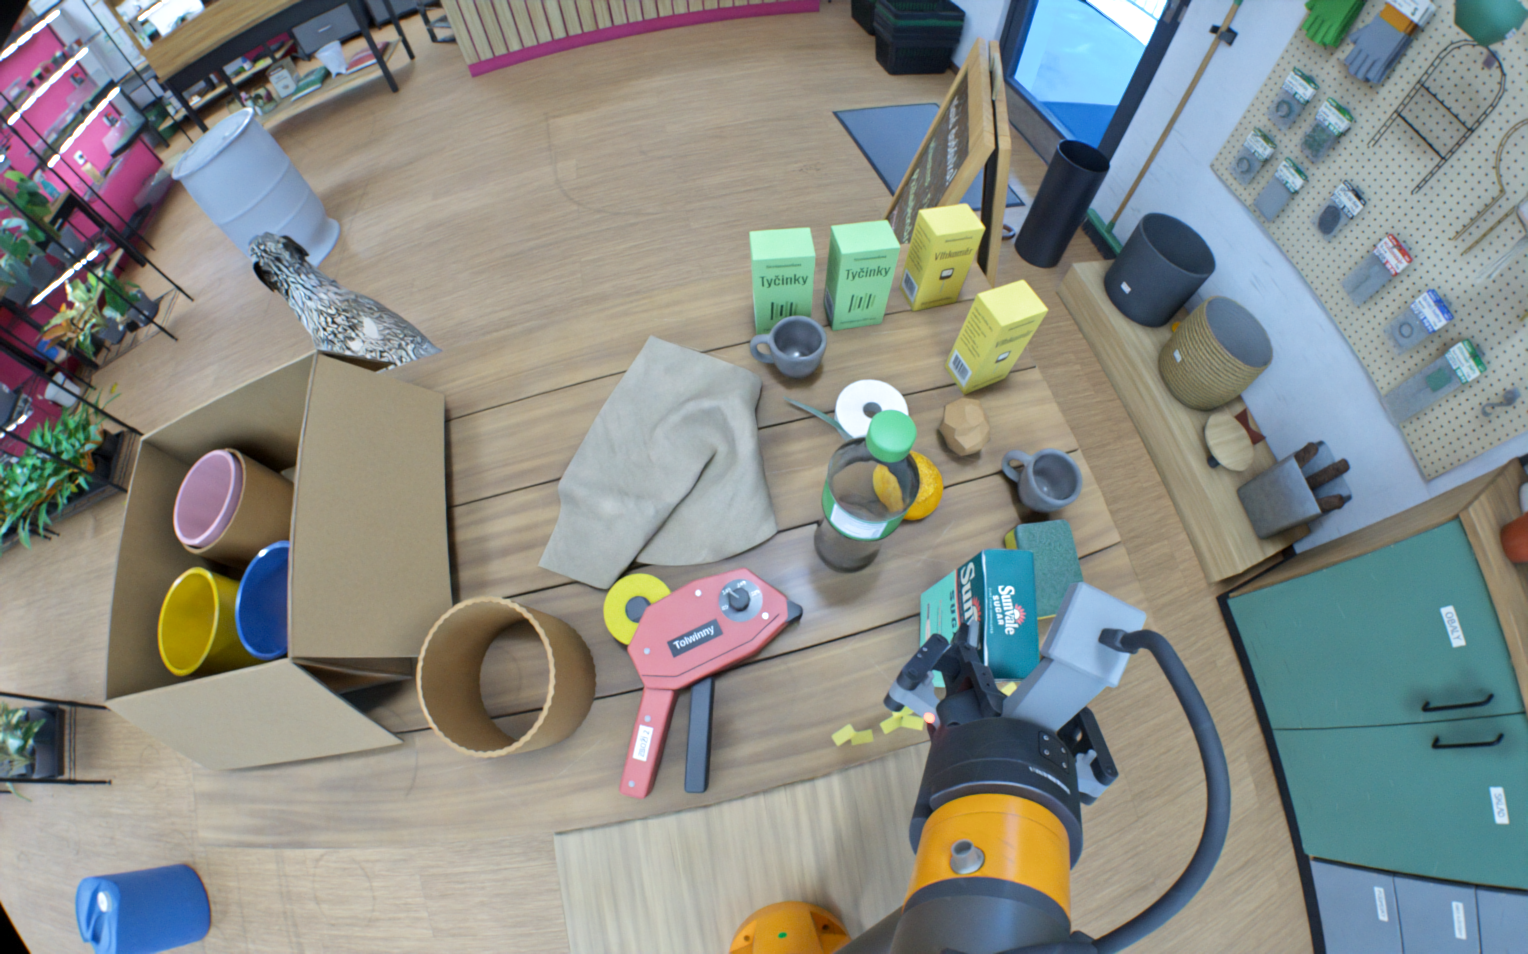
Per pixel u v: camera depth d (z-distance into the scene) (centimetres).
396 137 239.9
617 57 262.4
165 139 291.8
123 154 186.4
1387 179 77.2
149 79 236.8
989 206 113.0
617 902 43.6
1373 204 83.6
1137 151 160.5
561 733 42.1
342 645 35.4
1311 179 98.7
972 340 53.7
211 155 126.5
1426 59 54.3
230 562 44.8
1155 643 15.6
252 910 93.4
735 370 60.3
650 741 42.4
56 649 116.8
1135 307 154.5
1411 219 74.7
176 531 40.0
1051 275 187.8
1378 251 84.7
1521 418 58.4
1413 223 74.6
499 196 208.1
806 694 47.1
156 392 171.0
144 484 38.7
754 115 229.3
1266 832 107.1
